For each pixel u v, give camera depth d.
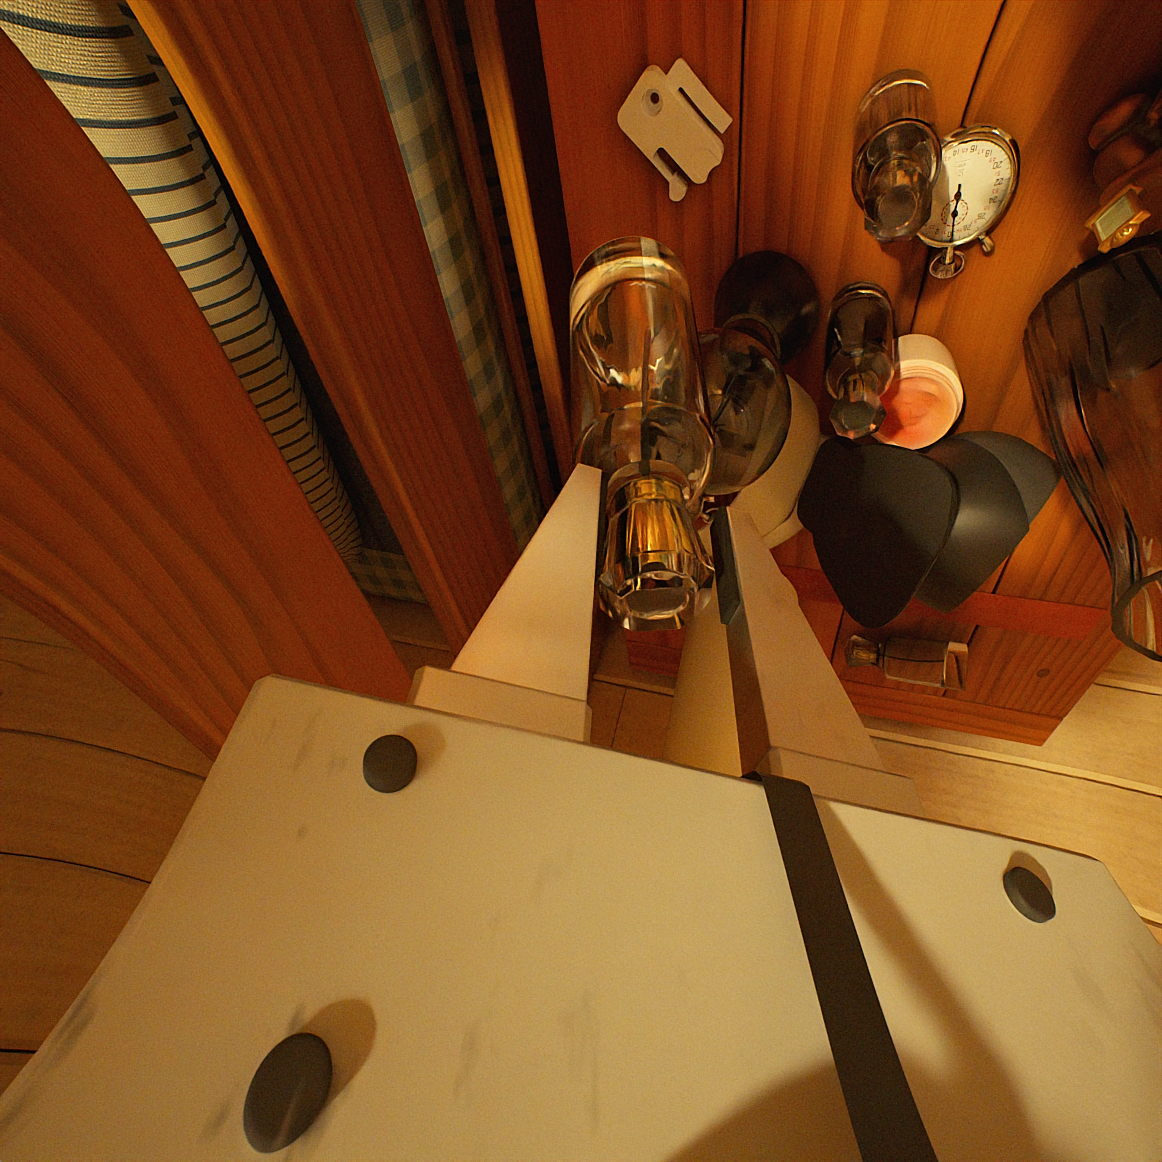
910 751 0.730
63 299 0.206
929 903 0.080
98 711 0.921
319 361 0.338
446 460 0.441
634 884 0.071
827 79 0.329
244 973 0.056
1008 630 0.562
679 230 0.405
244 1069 0.052
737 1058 0.063
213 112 0.259
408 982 0.059
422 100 0.461
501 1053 0.058
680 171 0.381
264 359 0.504
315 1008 0.056
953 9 0.304
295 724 0.073
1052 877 0.089
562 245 0.603
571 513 0.141
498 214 0.721
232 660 0.284
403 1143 0.052
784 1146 0.059
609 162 0.389
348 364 0.336
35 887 0.773
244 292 0.469
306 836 0.065
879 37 0.314
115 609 0.230
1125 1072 0.075
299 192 0.289
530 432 0.773
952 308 0.389
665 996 0.065
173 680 0.256
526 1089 0.056
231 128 0.261
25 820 0.829
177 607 0.254
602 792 0.078
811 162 0.357
